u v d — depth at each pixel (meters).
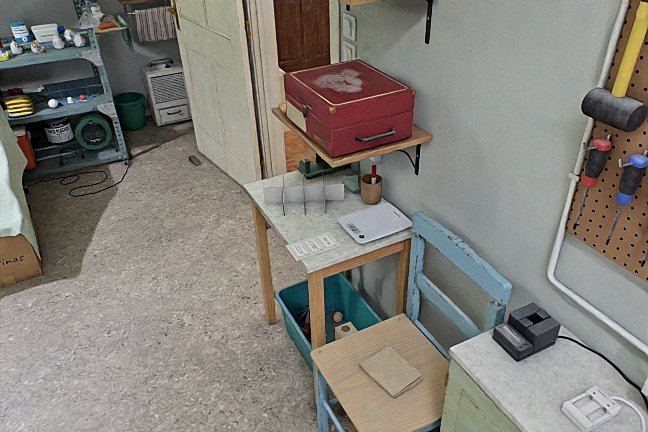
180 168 3.789
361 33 1.859
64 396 2.210
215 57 3.163
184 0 3.249
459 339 1.843
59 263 2.932
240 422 2.081
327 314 2.545
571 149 1.199
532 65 1.232
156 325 2.523
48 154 3.894
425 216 1.646
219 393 2.195
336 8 1.943
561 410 1.164
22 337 2.488
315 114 1.544
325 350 1.777
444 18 1.455
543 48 1.192
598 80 1.094
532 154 1.306
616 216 1.086
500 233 1.494
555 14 1.141
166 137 4.213
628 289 1.170
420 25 1.556
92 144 3.825
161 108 4.302
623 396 1.196
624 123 0.981
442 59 1.509
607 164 1.103
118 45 4.202
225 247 3.010
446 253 1.573
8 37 3.709
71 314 2.602
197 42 3.298
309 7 4.763
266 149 3.228
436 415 1.565
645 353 1.158
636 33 0.941
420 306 2.026
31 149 3.676
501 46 1.300
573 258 1.283
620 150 1.068
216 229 3.157
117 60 4.252
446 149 1.607
